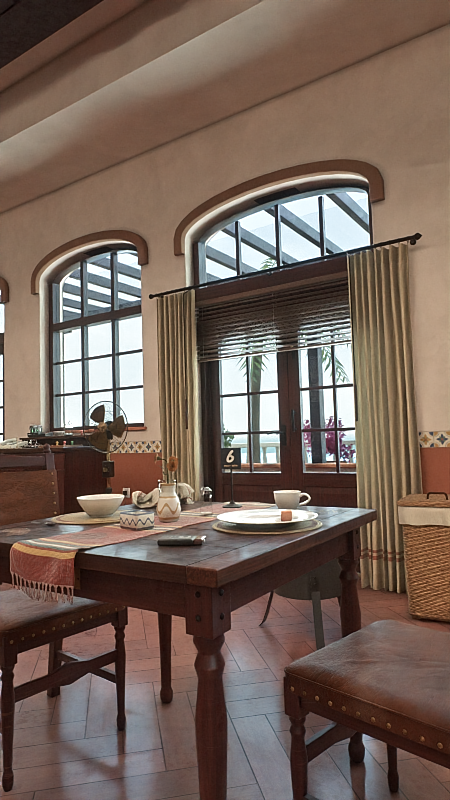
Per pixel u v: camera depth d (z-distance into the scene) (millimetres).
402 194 3578
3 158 4895
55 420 5602
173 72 3827
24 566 1256
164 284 4683
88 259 5432
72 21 3917
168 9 3642
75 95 4131
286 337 4049
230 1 3361
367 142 3724
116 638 1880
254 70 3832
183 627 2885
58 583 1185
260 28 3443
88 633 2838
